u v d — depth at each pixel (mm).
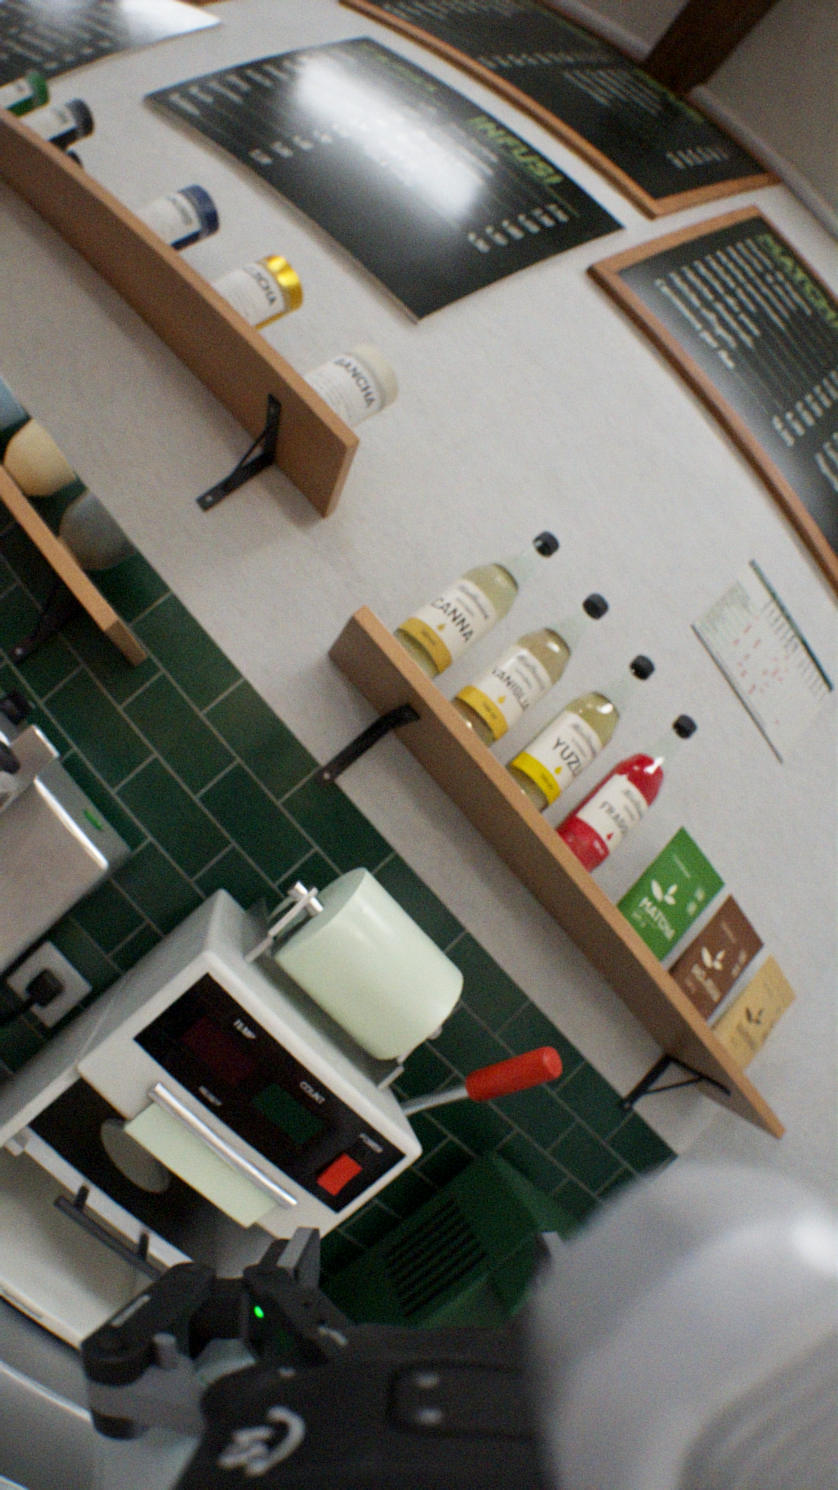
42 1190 533
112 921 758
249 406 758
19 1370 314
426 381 897
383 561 865
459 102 949
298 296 738
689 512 997
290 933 567
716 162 1125
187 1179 422
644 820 940
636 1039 922
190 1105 431
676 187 1066
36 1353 349
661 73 1092
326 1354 87
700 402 1026
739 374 1040
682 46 959
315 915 559
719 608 992
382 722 846
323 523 849
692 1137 943
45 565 758
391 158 898
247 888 801
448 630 733
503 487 915
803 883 1018
